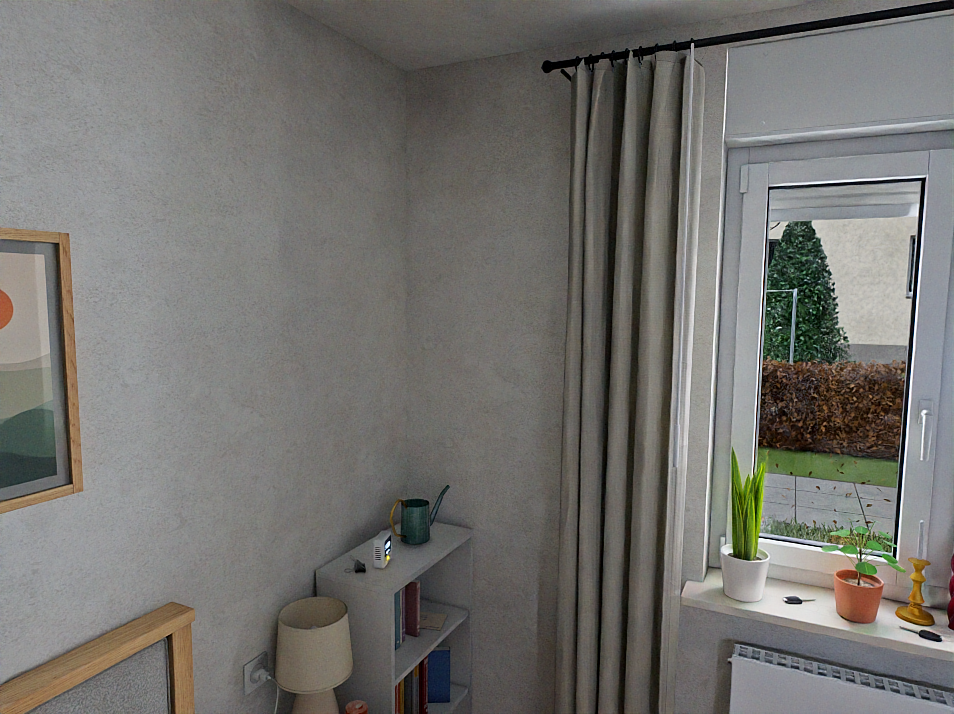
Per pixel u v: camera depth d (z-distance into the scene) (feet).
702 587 6.307
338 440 6.638
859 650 5.864
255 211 5.463
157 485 4.750
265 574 5.797
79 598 4.265
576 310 5.863
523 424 7.133
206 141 4.978
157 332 4.683
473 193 7.152
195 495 5.061
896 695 5.450
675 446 5.453
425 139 7.356
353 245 6.690
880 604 5.989
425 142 7.360
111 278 4.346
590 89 5.839
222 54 5.070
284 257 5.800
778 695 5.858
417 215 7.490
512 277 7.036
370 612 6.070
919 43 5.293
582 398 5.902
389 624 5.983
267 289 5.634
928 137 5.638
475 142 7.087
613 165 5.897
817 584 6.344
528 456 7.141
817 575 6.336
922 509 5.846
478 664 7.665
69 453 4.099
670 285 5.768
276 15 5.559
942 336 5.667
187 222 4.862
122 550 4.525
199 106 4.904
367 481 7.137
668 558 5.794
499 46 6.632
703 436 6.300
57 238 3.943
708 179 6.074
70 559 4.197
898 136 5.733
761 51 5.803
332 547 6.642
